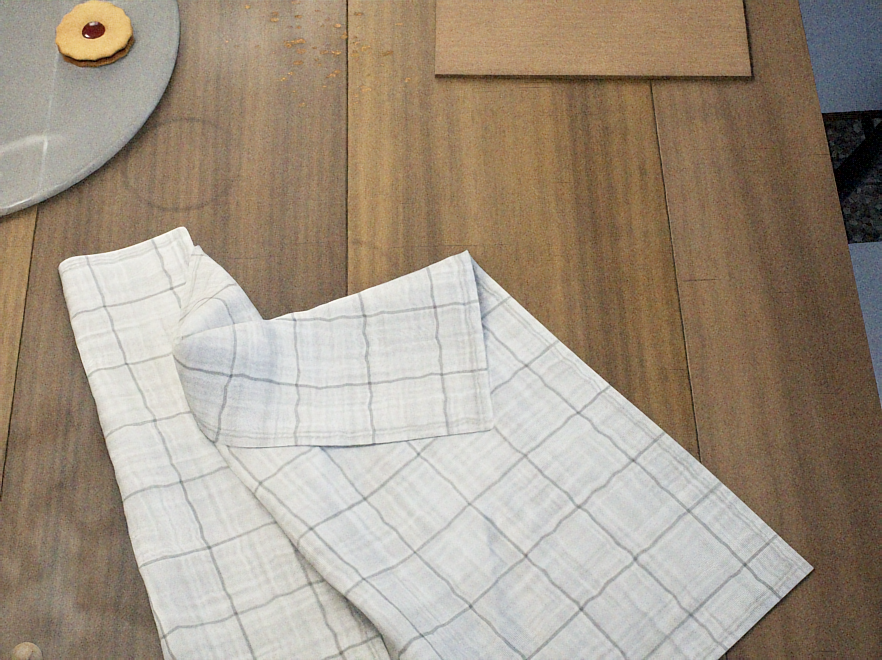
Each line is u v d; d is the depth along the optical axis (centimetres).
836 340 81.5
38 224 85.6
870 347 110.1
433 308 81.3
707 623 73.2
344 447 78.0
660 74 90.6
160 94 90.4
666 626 73.2
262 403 78.0
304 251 84.6
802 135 88.6
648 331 81.8
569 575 74.5
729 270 83.8
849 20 126.2
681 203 86.2
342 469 77.2
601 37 92.1
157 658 72.6
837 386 80.0
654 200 86.3
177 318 82.1
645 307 82.6
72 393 80.0
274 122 89.3
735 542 75.4
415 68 91.4
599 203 86.2
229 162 87.8
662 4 93.5
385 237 85.1
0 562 75.2
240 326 78.4
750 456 78.0
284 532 75.7
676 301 82.8
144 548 74.2
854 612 73.6
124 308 82.2
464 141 88.5
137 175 87.3
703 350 81.2
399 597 72.6
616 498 76.6
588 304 82.7
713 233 85.1
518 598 73.9
